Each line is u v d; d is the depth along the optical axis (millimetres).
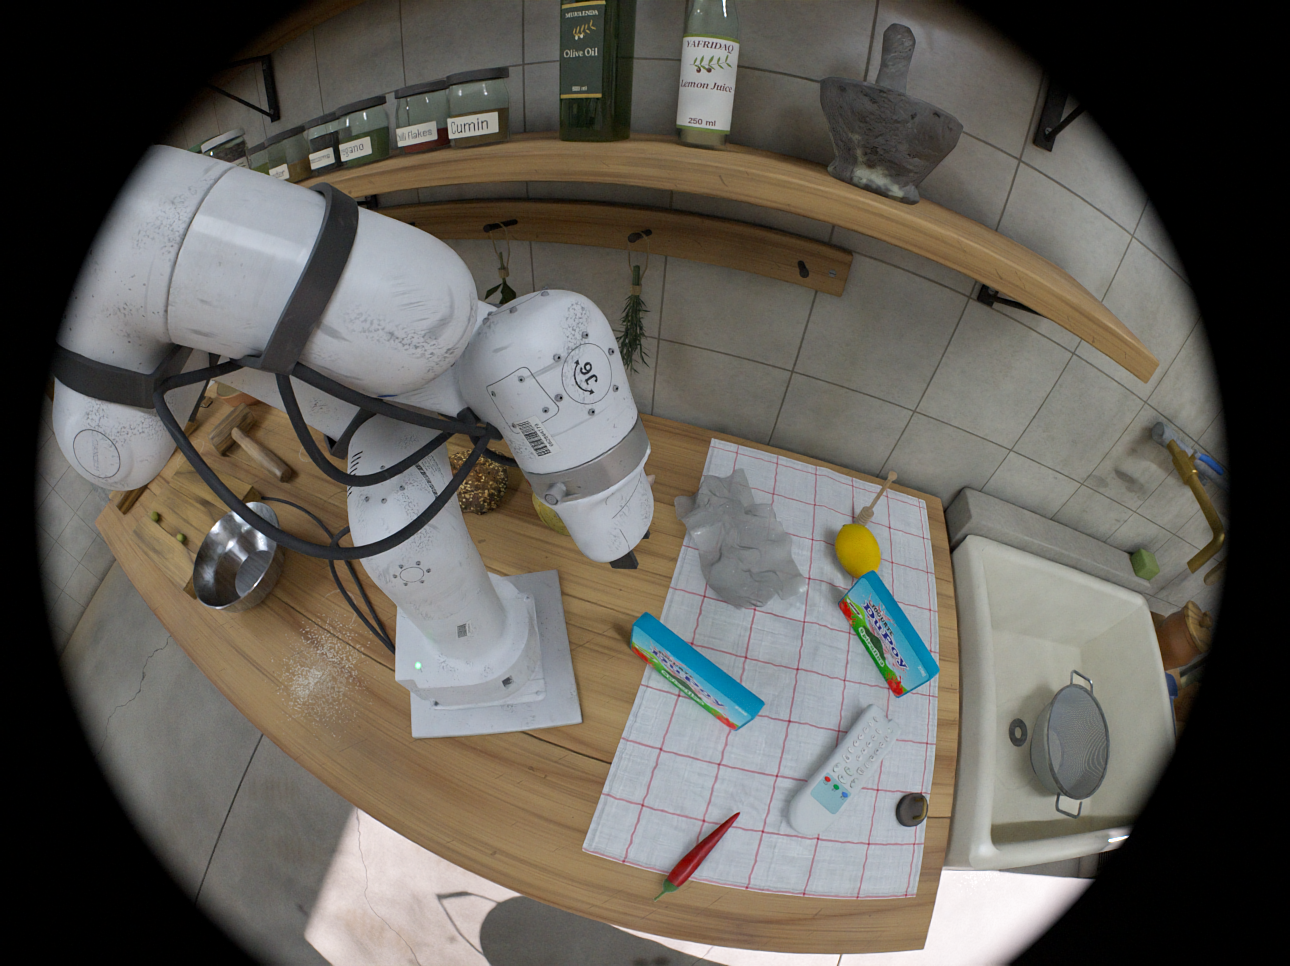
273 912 623
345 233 117
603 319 220
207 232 83
